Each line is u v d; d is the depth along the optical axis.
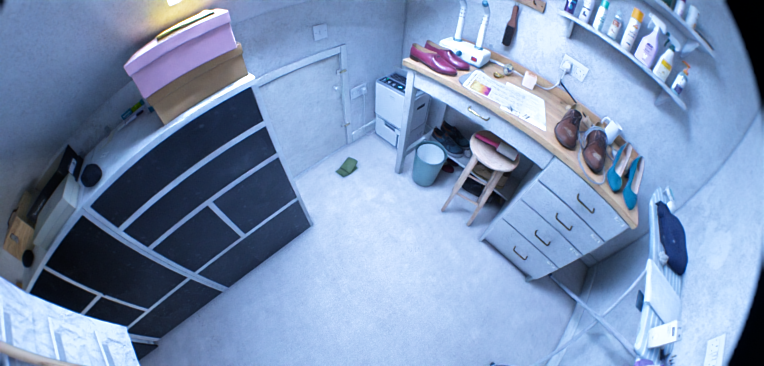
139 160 0.452
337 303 1.143
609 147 0.662
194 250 0.808
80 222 0.332
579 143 0.661
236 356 0.920
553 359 0.788
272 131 0.781
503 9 0.825
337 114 1.542
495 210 1.461
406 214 1.464
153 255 0.639
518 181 1.374
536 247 0.948
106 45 0.278
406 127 1.288
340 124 1.631
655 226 0.385
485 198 1.157
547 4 0.628
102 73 0.346
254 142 0.752
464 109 0.910
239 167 0.767
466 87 0.826
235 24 0.713
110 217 0.430
